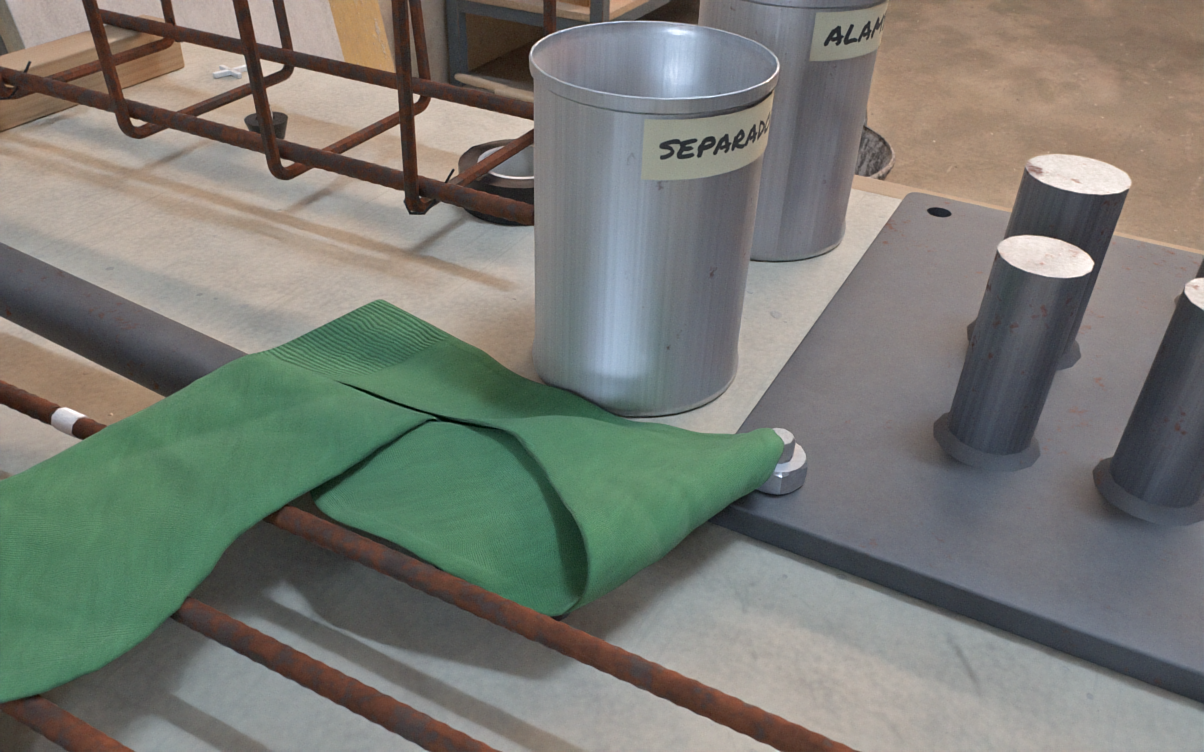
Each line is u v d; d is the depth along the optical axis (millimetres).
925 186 2233
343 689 212
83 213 461
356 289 412
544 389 351
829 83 398
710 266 320
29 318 334
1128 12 3440
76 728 202
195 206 470
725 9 394
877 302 393
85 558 237
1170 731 249
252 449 273
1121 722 251
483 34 2788
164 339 317
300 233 451
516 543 259
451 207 476
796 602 280
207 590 278
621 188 300
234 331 385
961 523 292
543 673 258
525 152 490
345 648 263
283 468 267
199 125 459
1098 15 3400
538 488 275
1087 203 324
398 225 460
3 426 334
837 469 311
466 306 404
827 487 304
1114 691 258
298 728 243
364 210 471
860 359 360
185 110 502
